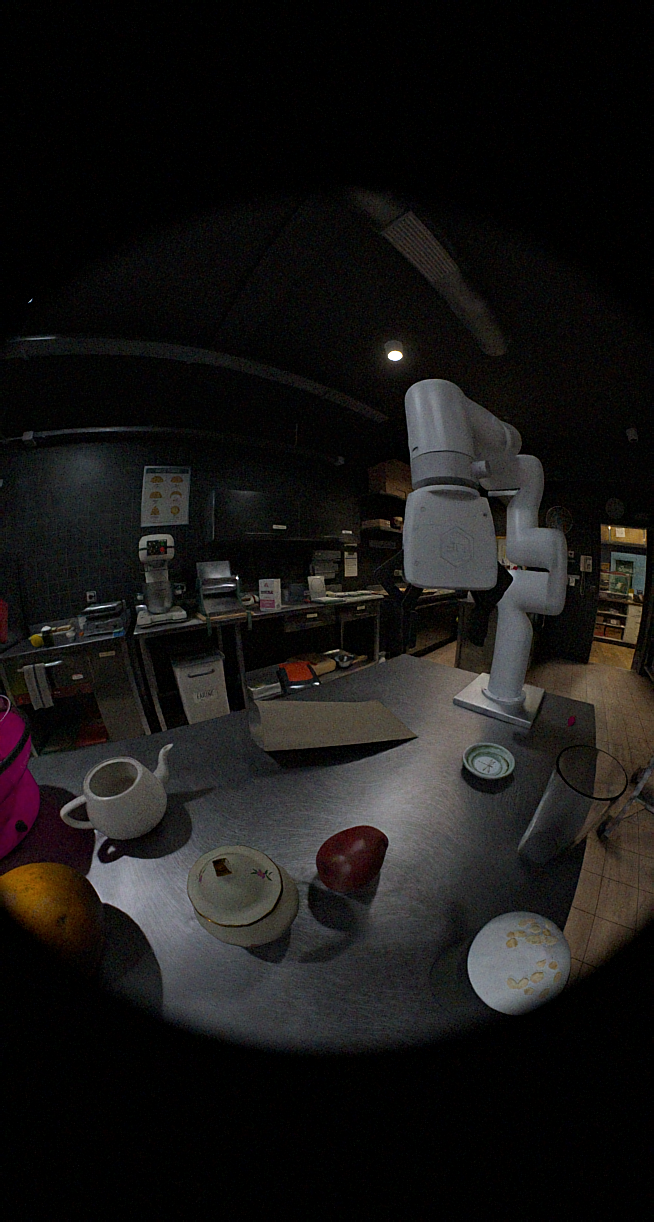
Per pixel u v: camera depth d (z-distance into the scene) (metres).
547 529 0.435
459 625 2.532
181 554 2.009
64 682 1.017
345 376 1.591
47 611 1.267
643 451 1.189
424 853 0.222
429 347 1.123
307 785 0.359
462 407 0.194
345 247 0.390
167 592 1.530
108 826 0.171
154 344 0.744
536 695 0.532
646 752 0.867
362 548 3.373
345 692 0.685
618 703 1.561
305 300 0.757
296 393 1.832
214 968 0.077
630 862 0.334
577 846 0.154
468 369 1.273
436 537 0.233
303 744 0.407
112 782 0.259
